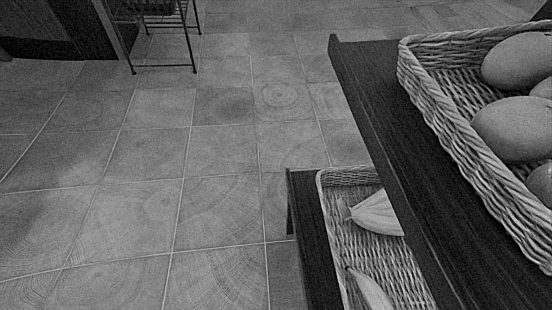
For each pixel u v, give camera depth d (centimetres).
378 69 53.1
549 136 32.9
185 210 117.2
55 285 99.9
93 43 179.6
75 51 181.5
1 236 111.3
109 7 172.3
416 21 232.4
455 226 32.6
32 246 108.4
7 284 101.3
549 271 29.6
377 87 49.5
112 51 183.7
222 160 134.8
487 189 32.8
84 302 96.3
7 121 148.8
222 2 251.2
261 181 127.2
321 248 72.2
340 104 164.0
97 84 170.8
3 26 172.1
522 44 43.2
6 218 115.6
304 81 178.3
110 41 179.4
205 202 119.7
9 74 172.8
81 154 135.9
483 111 36.3
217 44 205.3
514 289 28.9
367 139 42.1
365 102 43.9
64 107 156.8
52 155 135.3
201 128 148.8
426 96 41.3
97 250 106.6
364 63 54.4
